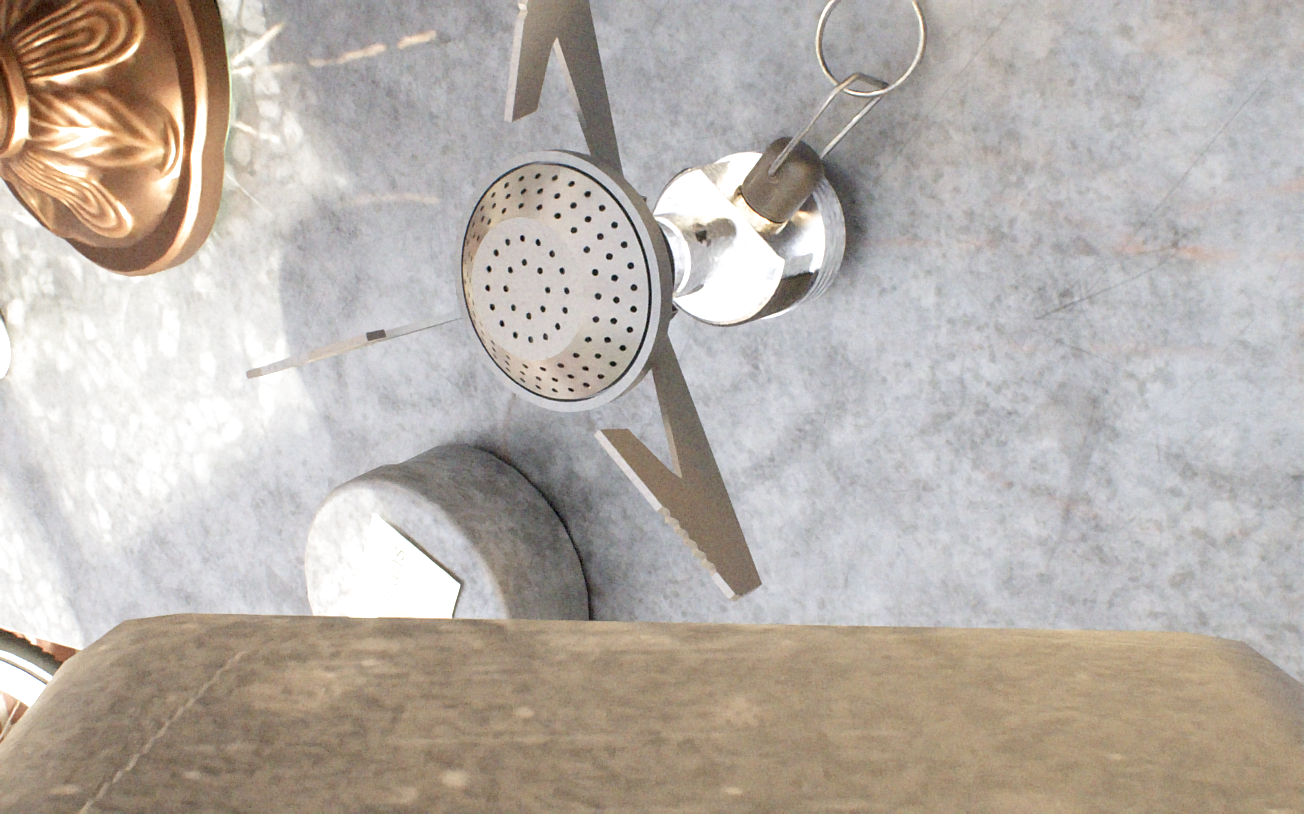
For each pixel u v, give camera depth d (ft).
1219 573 0.991
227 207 1.483
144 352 1.640
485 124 1.253
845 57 1.040
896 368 1.090
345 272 1.410
